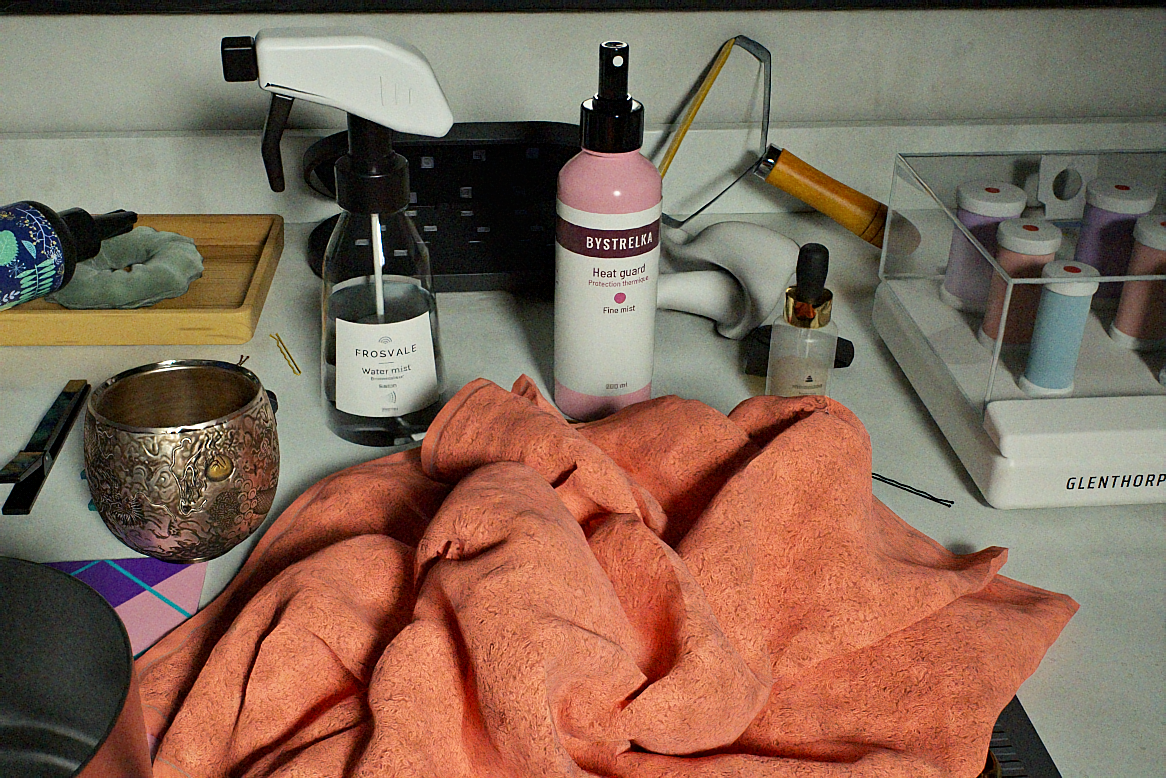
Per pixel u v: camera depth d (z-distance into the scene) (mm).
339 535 547
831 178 845
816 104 896
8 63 831
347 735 423
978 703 452
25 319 717
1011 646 480
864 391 704
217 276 802
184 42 835
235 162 860
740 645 453
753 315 737
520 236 833
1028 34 887
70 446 643
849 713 462
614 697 414
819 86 890
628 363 654
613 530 462
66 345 729
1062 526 601
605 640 404
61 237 718
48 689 452
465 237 830
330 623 444
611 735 409
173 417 588
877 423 676
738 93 887
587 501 500
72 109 849
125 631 398
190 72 845
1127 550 586
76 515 594
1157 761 477
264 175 866
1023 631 491
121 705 371
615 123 602
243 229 840
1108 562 578
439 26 846
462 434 545
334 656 464
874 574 477
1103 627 541
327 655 462
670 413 551
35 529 585
